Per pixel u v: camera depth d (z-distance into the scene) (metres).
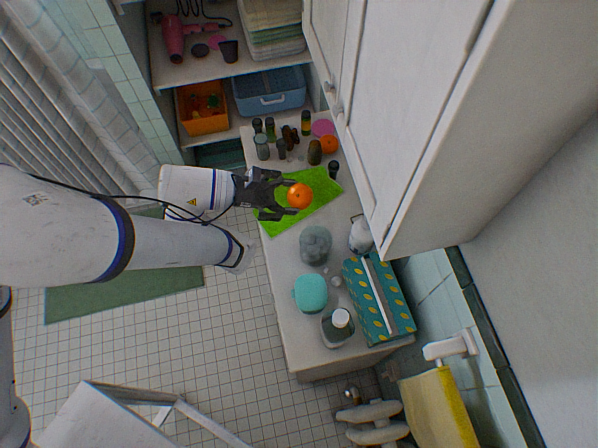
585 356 0.501
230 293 1.990
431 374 0.809
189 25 1.600
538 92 0.356
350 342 1.065
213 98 1.947
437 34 0.359
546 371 0.585
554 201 0.497
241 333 1.903
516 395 0.664
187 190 0.911
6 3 1.108
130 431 0.954
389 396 1.643
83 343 1.896
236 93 1.959
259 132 1.327
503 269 0.639
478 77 0.319
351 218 1.226
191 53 1.591
